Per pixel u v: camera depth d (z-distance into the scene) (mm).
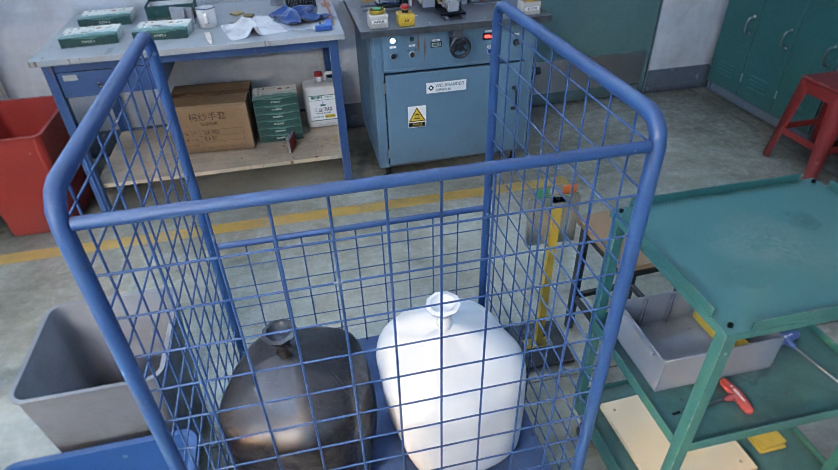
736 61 3573
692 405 1076
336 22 2602
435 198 2836
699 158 3102
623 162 3088
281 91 2937
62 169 673
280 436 1187
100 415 1409
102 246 2576
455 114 2823
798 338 1389
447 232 2596
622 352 1367
